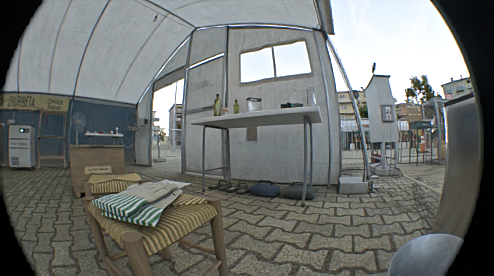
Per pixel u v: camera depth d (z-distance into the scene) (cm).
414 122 181.5
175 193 38.4
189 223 29.2
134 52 242.6
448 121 19.9
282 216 98.1
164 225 25.5
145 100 367.1
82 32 121.8
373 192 112.9
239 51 223.0
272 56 196.5
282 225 84.5
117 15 147.8
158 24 219.0
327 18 115.0
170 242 22.8
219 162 236.4
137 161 380.8
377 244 42.7
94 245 39.6
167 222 26.8
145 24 201.7
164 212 32.0
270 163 198.7
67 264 17.2
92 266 26.3
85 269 22.2
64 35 89.7
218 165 237.3
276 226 84.1
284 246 62.2
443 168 96.4
